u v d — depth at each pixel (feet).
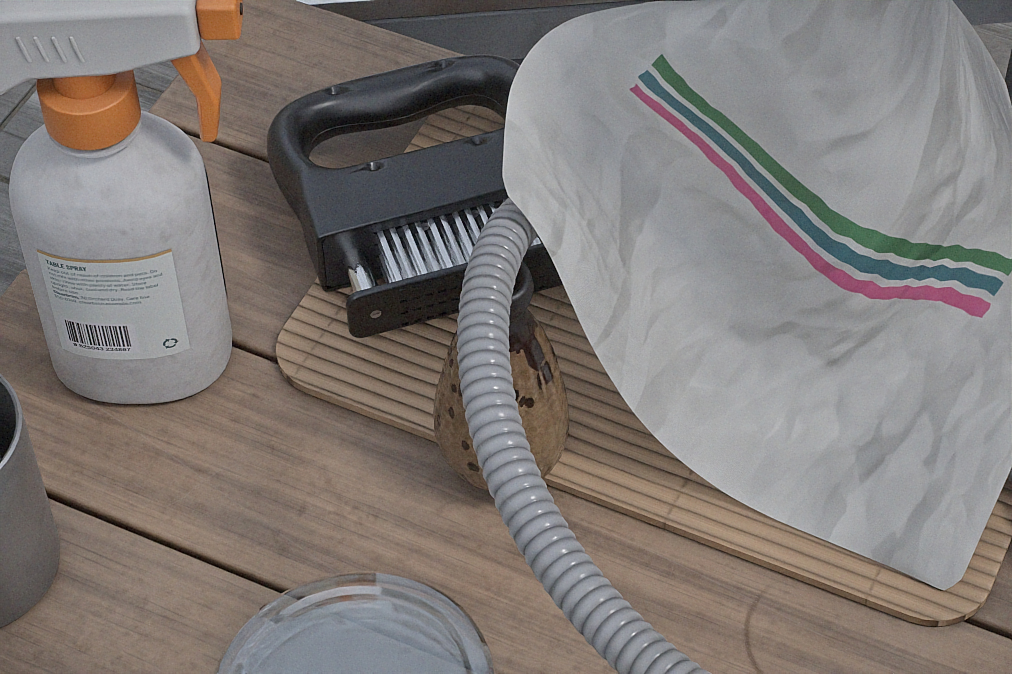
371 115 3.190
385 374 2.991
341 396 2.969
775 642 2.748
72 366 2.934
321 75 3.362
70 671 2.735
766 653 2.739
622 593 2.795
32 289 2.884
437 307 3.010
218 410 2.978
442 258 3.022
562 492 2.890
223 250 3.151
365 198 3.030
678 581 2.804
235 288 3.107
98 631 2.769
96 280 2.779
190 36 2.543
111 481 2.909
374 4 3.796
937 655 2.734
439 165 3.066
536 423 2.744
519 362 2.683
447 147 3.088
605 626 2.238
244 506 2.882
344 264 3.027
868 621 2.765
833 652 2.739
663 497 2.863
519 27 3.875
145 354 2.891
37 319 3.078
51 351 2.952
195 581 2.813
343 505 2.882
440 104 3.222
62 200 2.700
